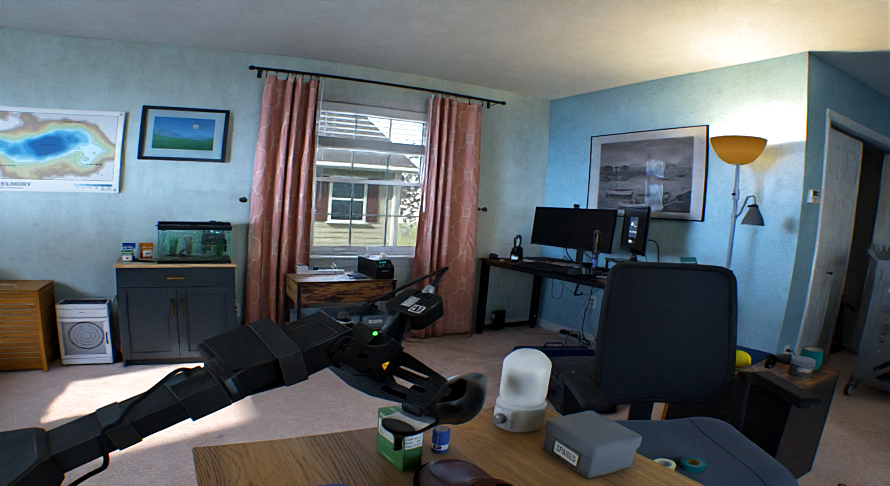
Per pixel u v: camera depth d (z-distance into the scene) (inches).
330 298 110.25
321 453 26.37
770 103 92.41
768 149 93.98
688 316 51.90
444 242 140.15
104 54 97.86
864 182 134.74
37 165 94.66
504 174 153.69
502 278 159.04
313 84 116.39
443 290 141.97
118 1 76.93
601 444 24.08
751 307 98.23
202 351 14.58
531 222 161.21
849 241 109.68
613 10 78.31
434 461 24.09
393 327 19.24
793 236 89.80
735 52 90.79
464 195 143.05
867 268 123.64
